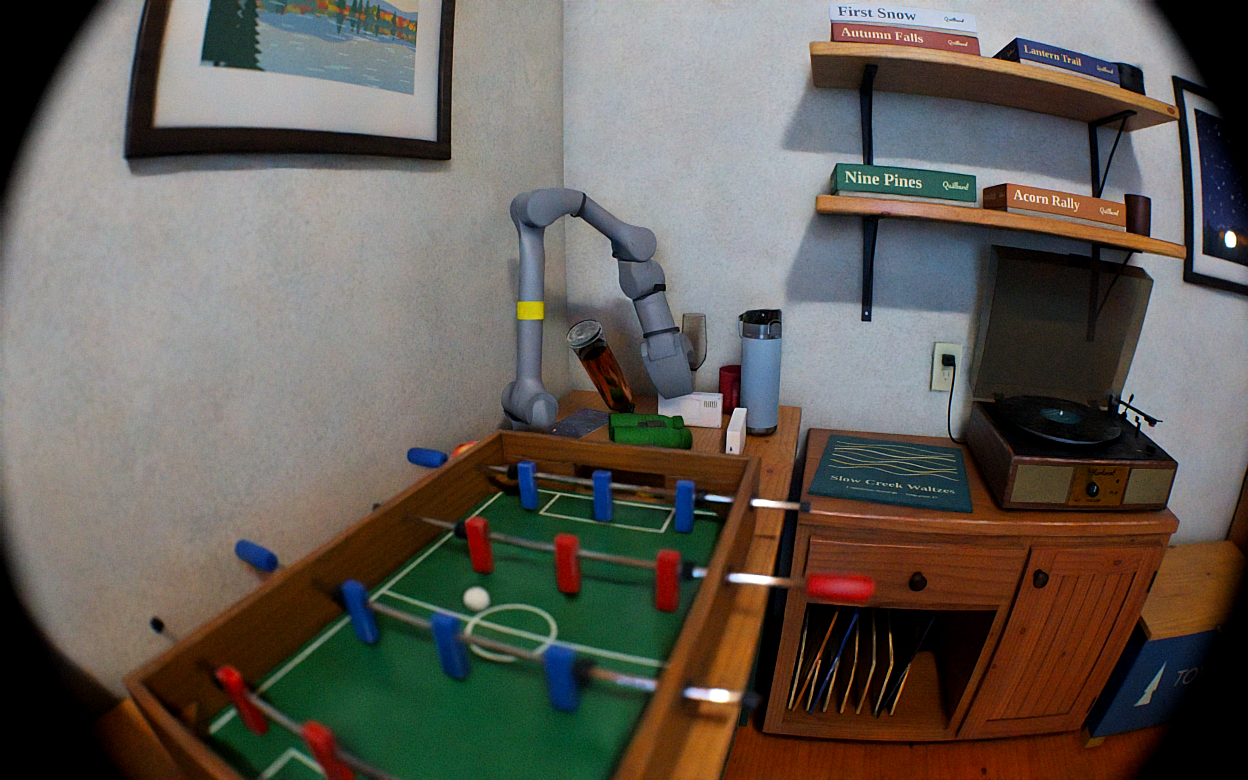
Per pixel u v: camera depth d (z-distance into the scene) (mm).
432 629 472
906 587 952
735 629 610
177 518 509
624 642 546
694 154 1326
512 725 430
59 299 349
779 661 1096
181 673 344
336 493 782
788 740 1204
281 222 645
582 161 1414
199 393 546
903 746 1111
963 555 903
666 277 1424
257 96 551
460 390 1091
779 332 1135
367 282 823
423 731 412
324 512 757
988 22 995
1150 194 945
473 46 989
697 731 463
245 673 418
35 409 326
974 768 973
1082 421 921
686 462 814
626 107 1344
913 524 922
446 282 1020
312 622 517
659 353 1187
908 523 924
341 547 569
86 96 324
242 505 610
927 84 1007
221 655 394
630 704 459
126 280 432
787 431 1219
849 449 1218
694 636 436
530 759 393
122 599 415
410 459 862
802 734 1128
